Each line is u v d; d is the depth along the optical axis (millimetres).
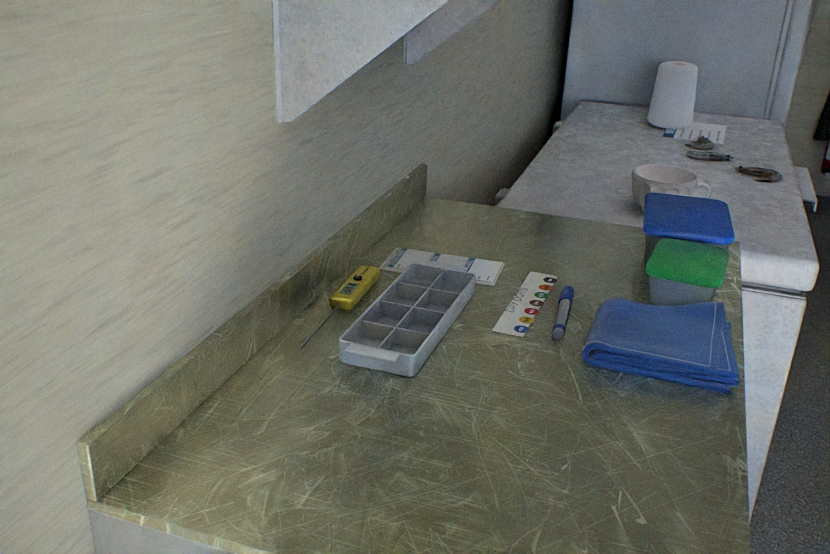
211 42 782
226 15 799
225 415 839
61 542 696
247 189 894
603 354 947
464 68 1630
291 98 922
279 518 703
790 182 1777
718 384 916
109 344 712
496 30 1825
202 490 733
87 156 647
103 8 636
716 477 774
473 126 1774
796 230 1507
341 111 1097
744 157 1947
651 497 745
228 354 891
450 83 1556
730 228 1192
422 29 1269
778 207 1622
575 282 1167
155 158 730
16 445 626
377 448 798
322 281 1102
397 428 829
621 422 852
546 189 1676
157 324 776
